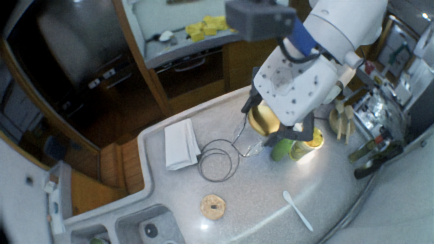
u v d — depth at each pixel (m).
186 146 0.531
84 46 0.564
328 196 0.461
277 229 0.415
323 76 0.132
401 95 0.702
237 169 0.545
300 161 0.553
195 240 0.397
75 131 0.961
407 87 0.629
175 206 0.464
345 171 0.510
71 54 0.515
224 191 0.499
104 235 0.477
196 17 1.388
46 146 0.891
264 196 0.485
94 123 1.095
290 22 0.078
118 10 0.552
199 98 1.717
